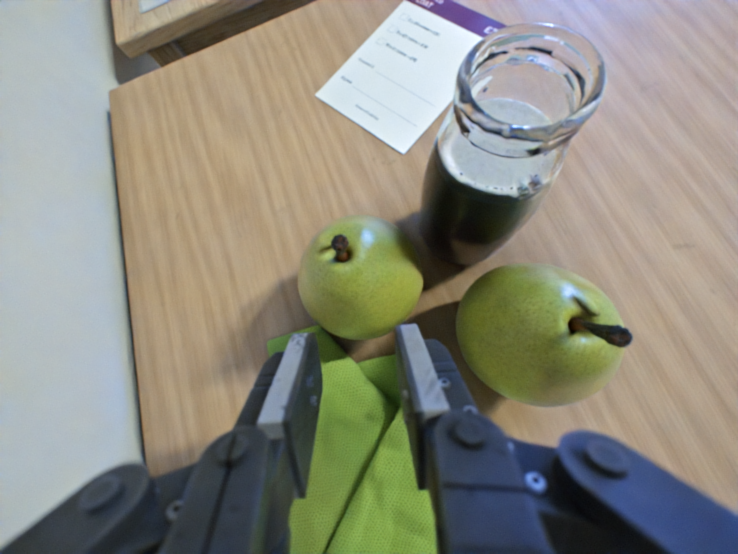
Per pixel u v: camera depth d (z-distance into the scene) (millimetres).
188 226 264
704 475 170
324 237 142
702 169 207
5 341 185
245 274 245
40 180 240
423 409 59
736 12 229
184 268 255
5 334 187
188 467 56
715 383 179
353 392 190
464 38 262
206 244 257
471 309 155
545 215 217
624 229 207
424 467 63
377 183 244
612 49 239
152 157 289
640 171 214
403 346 79
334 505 193
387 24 279
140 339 246
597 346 111
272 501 52
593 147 223
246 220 256
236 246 252
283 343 225
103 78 352
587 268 205
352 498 192
